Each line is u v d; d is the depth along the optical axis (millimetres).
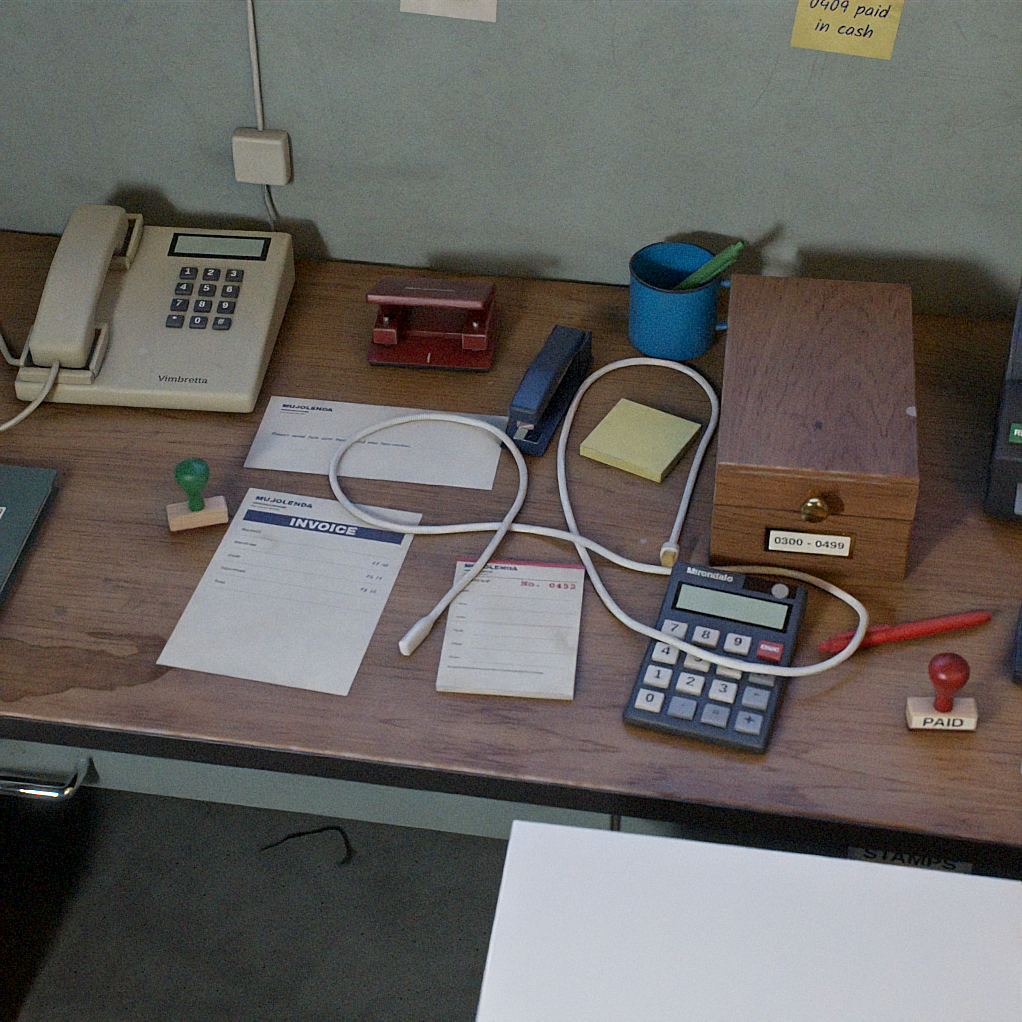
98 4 1828
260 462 1694
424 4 1767
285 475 1682
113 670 1504
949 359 1796
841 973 1182
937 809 1387
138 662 1511
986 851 1371
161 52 1846
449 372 1793
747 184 1820
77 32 1850
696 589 1529
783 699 1470
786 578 1572
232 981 2179
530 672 1487
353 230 1928
